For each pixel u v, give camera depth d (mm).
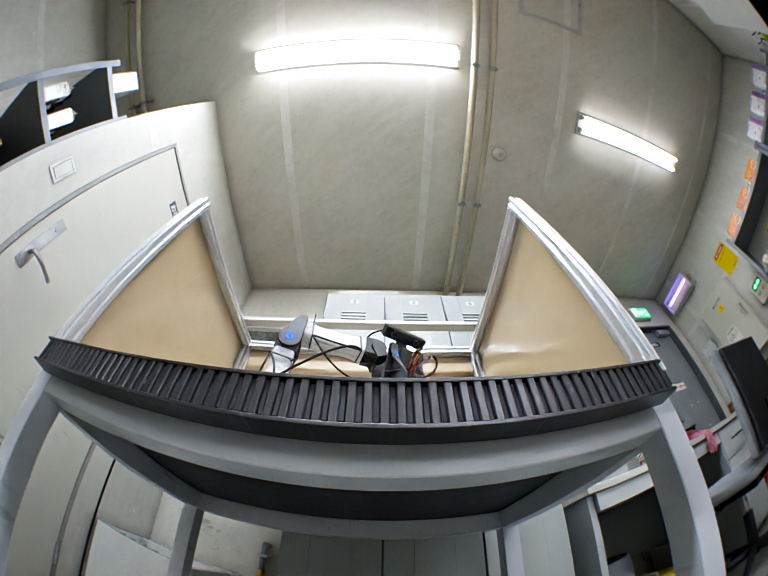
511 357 741
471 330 996
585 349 423
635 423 201
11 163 334
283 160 1729
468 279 2286
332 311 1413
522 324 686
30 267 456
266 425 195
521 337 688
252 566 836
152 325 539
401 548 619
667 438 176
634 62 989
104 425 213
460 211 1817
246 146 1654
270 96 1452
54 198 518
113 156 764
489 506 497
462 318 1374
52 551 261
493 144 1610
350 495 395
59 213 557
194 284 717
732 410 1004
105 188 767
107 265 840
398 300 1481
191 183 1385
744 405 305
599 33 946
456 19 1114
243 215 1977
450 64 1291
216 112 1482
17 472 116
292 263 2240
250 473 215
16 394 365
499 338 834
